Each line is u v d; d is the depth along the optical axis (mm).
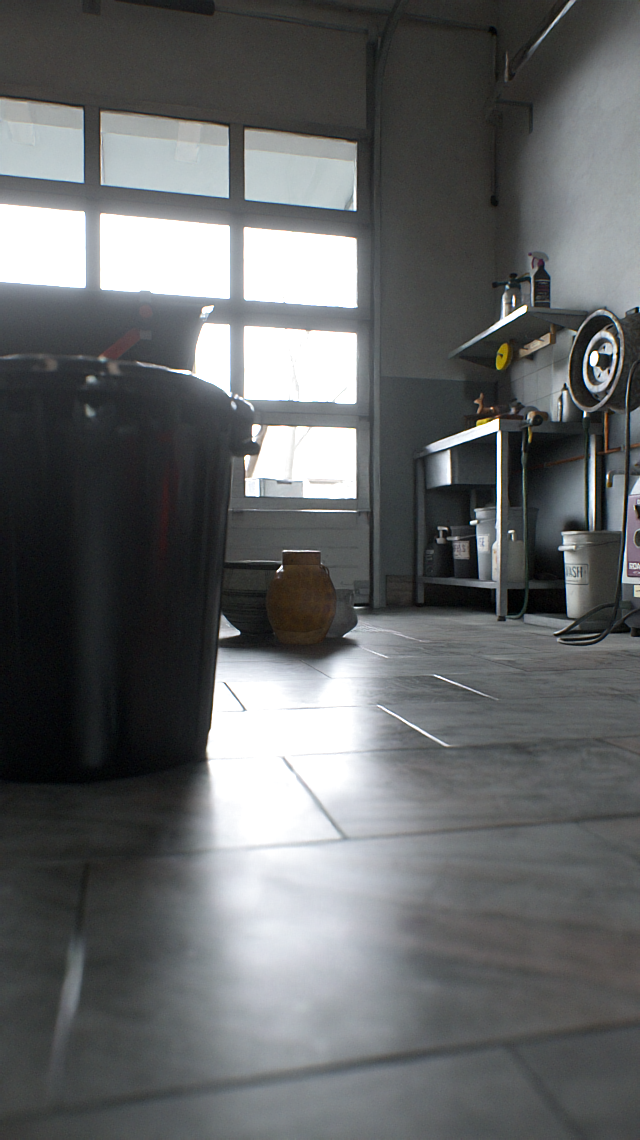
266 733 1285
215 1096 421
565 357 3914
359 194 4417
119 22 4157
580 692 1676
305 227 4350
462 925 616
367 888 684
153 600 1010
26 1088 427
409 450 4573
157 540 1005
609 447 3573
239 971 547
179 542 1027
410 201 4541
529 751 1167
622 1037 472
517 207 4397
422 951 575
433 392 4599
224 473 1106
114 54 4155
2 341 2143
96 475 959
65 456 946
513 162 4439
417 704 1537
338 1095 421
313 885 691
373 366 4459
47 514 951
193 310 1907
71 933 602
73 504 954
